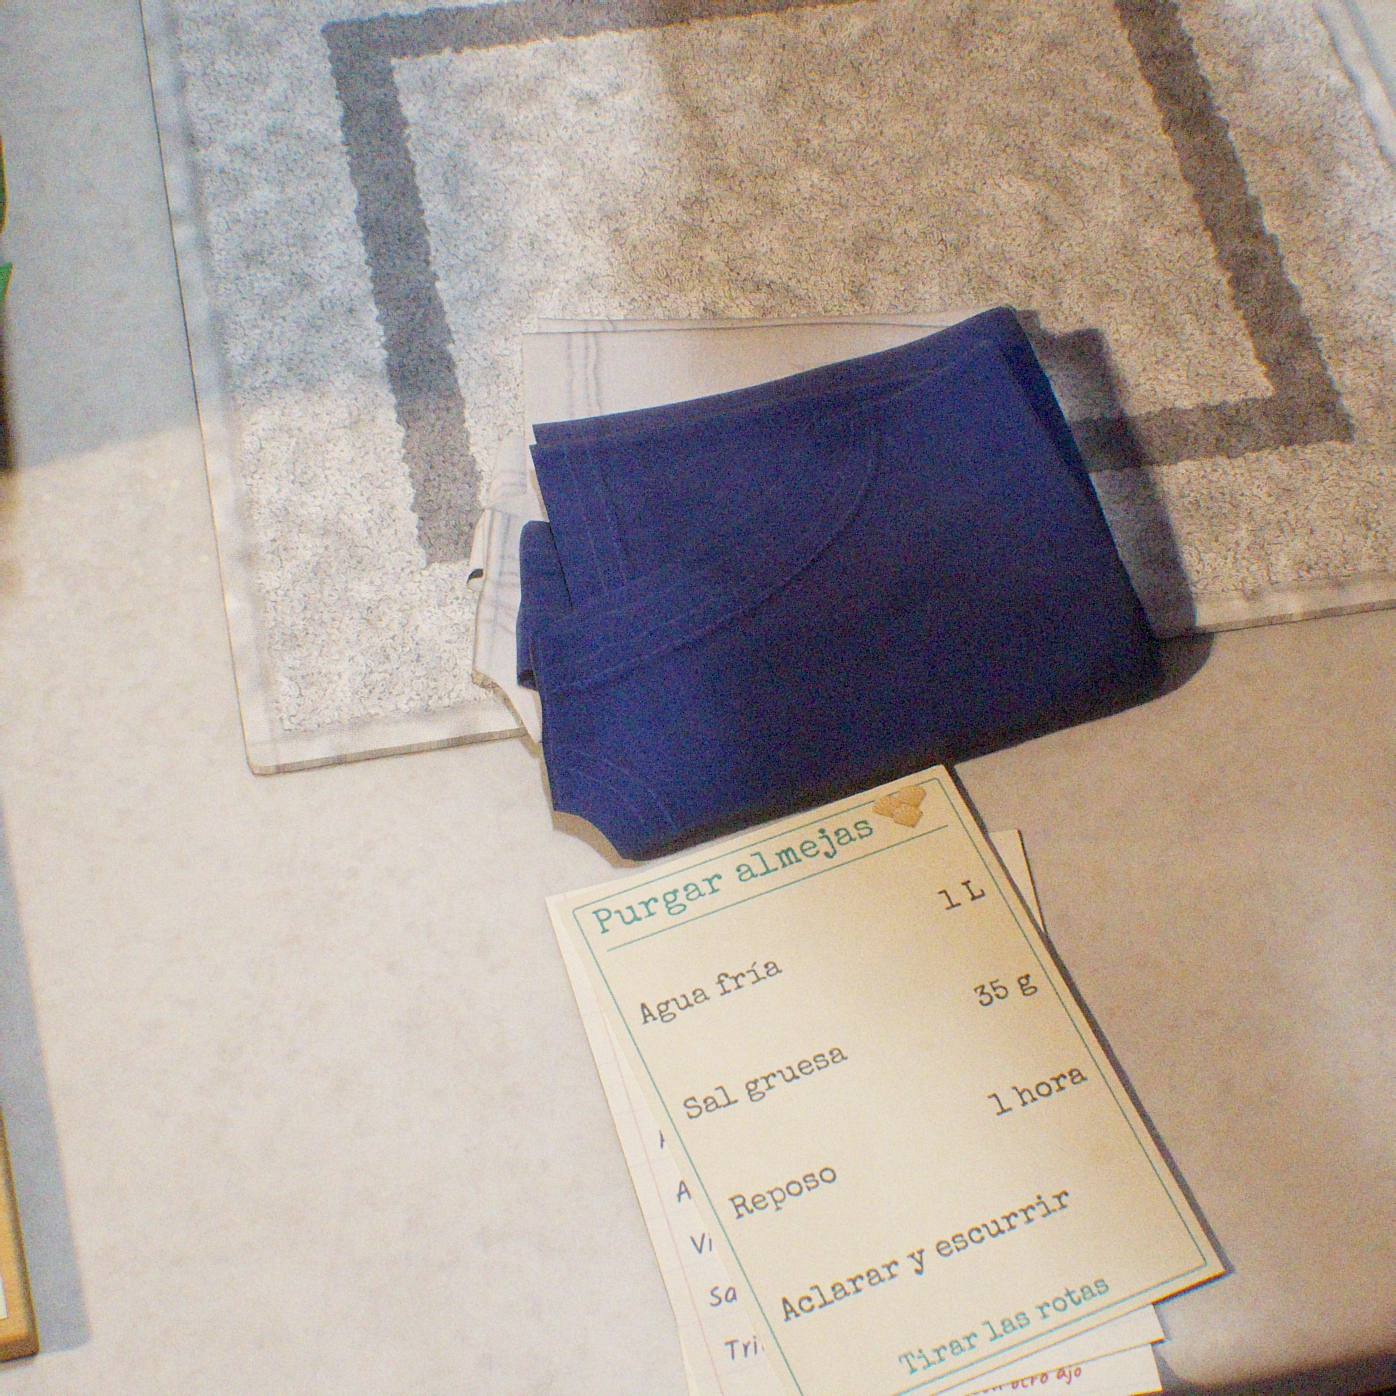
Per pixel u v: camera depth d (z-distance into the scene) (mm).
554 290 837
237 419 808
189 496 800
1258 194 866
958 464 786
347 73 881
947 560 769
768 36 894
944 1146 701
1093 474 808
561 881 740
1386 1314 686
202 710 763
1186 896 743
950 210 858
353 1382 668
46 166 863
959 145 872
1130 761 764
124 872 737
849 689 750
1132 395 823
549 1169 698
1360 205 865
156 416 814
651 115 875
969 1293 682
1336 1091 715
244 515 791
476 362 822
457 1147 700
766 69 887
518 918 734
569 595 765
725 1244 686
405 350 823
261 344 823
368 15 894
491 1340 674
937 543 772
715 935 730
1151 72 892
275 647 769
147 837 742
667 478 784
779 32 895
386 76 880
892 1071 712
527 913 734
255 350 822
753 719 746
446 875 739
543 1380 670
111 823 744
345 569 783
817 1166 698
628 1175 698
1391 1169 704
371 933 730
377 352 822
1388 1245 693
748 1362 672
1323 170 872
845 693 750
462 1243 687
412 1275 682
